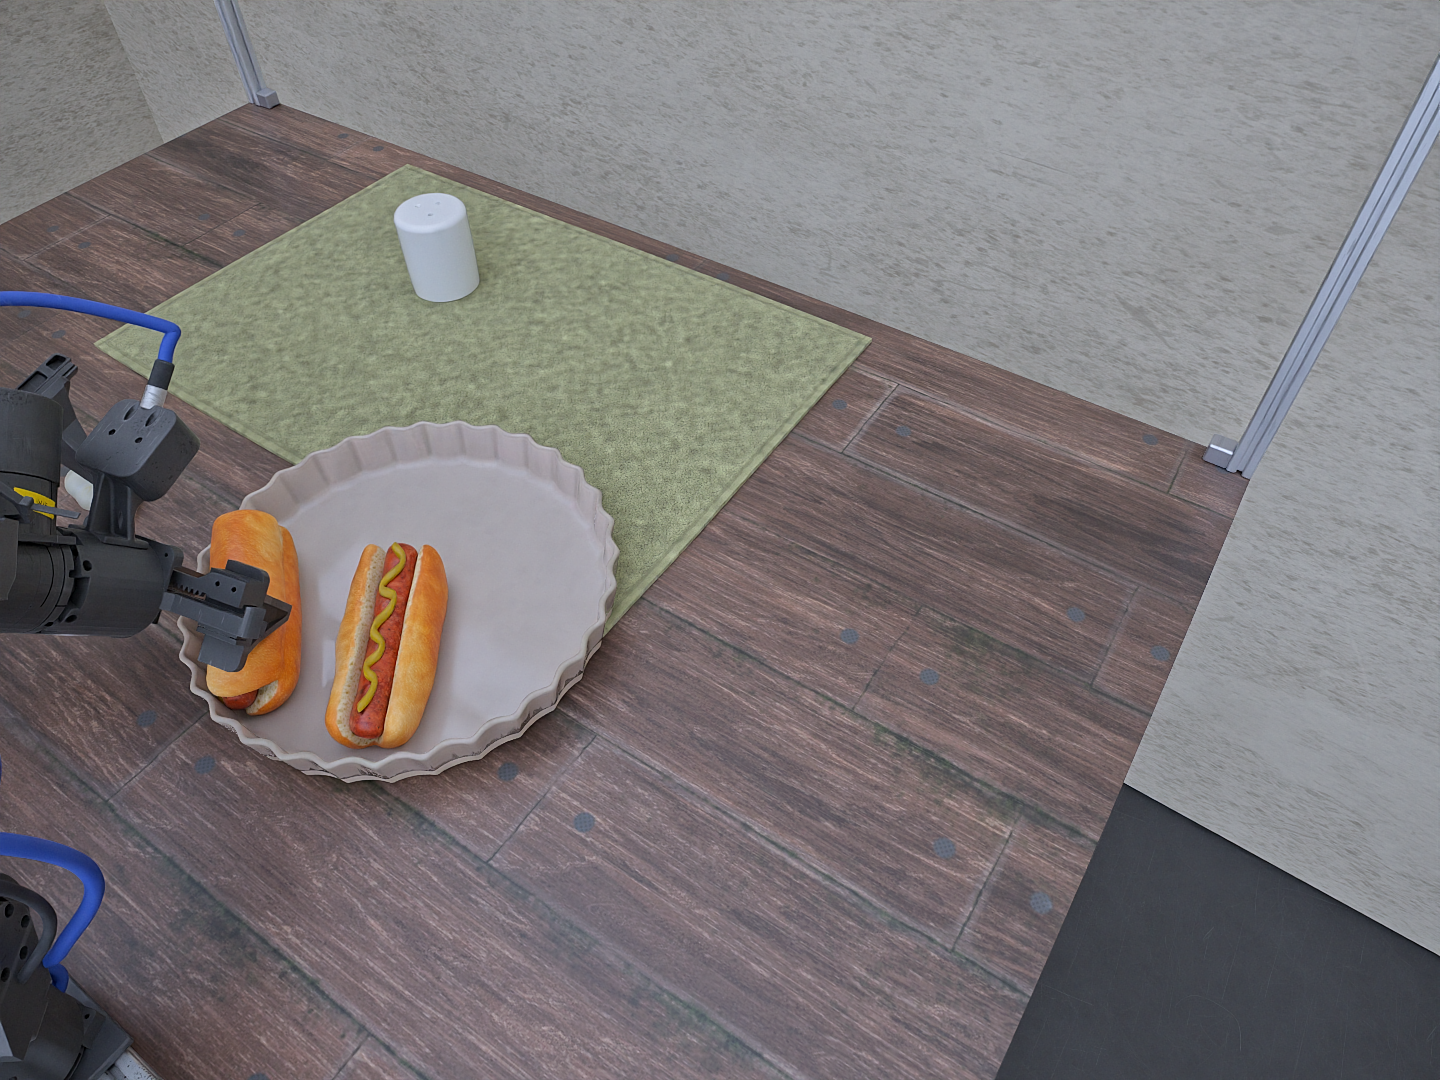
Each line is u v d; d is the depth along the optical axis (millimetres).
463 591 698
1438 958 1339
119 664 669
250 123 1198
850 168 1113
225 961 538
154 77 1943
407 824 592
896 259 1154
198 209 1064
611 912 557
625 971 535
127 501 523
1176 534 746
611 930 550
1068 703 647
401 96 1512
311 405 840
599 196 1389
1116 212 960
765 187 1203
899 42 983
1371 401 924
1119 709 644
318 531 737
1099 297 1029
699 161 1239
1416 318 854
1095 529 749
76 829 588
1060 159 960
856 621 692
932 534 746
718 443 807
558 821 594
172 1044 509
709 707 646
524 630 676
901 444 812
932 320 1179
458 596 696
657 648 678
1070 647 677
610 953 542
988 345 1153
